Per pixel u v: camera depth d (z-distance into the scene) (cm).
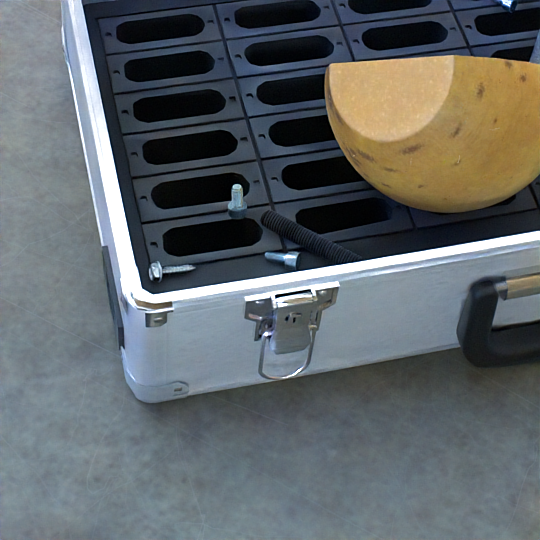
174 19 80.2
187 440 66.5
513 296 64.6
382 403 68.3
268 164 73.0
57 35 84.1
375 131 64.4
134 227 69.9
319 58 80.8
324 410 67.9
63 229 74.5
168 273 67.6
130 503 64.1
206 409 67.7
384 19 80.7
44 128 79.2
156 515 63.7
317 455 66.2
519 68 62.9
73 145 78.4
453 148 63.0
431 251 62.5
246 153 73.4
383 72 64.5
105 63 77.5
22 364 68.8
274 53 79.9
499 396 68.8
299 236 68.7
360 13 83.4
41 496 64.1
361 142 65.2
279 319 61.5
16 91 80.9
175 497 64.4
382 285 63.0
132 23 79.7
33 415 67.0
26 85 81.3
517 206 71.8
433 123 62.6
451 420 67.8
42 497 64.0
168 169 72.5
